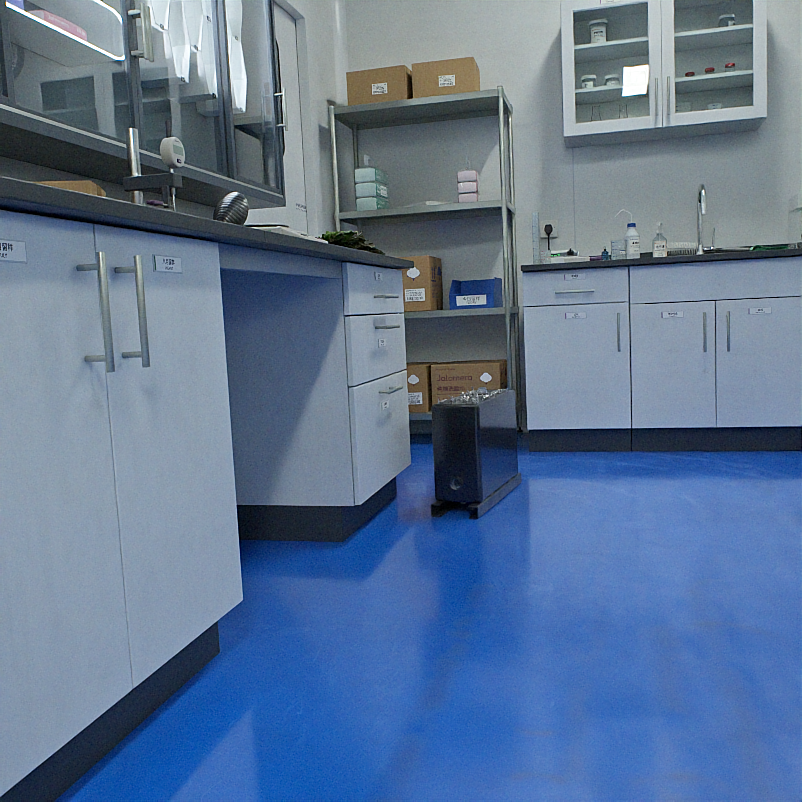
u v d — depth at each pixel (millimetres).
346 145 4502
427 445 4155
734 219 4075
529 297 3694
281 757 1273
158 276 1371
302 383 2434
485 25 4259
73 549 1142
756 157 4020
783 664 1509
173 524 1401
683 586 1943
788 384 3474
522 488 3070
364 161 4494
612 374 3644
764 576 1985
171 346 1407
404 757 1256
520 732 1314
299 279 2399
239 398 2489
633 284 3580
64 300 1134
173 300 1417
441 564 2201
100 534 1202
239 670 1597
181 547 1426
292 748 1298
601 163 4197
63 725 1113
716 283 3498
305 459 2459
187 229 1380
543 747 1266
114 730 1327
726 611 1776
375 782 1193
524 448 3930
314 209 4096
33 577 1062
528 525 2549
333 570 2194
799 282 3419
